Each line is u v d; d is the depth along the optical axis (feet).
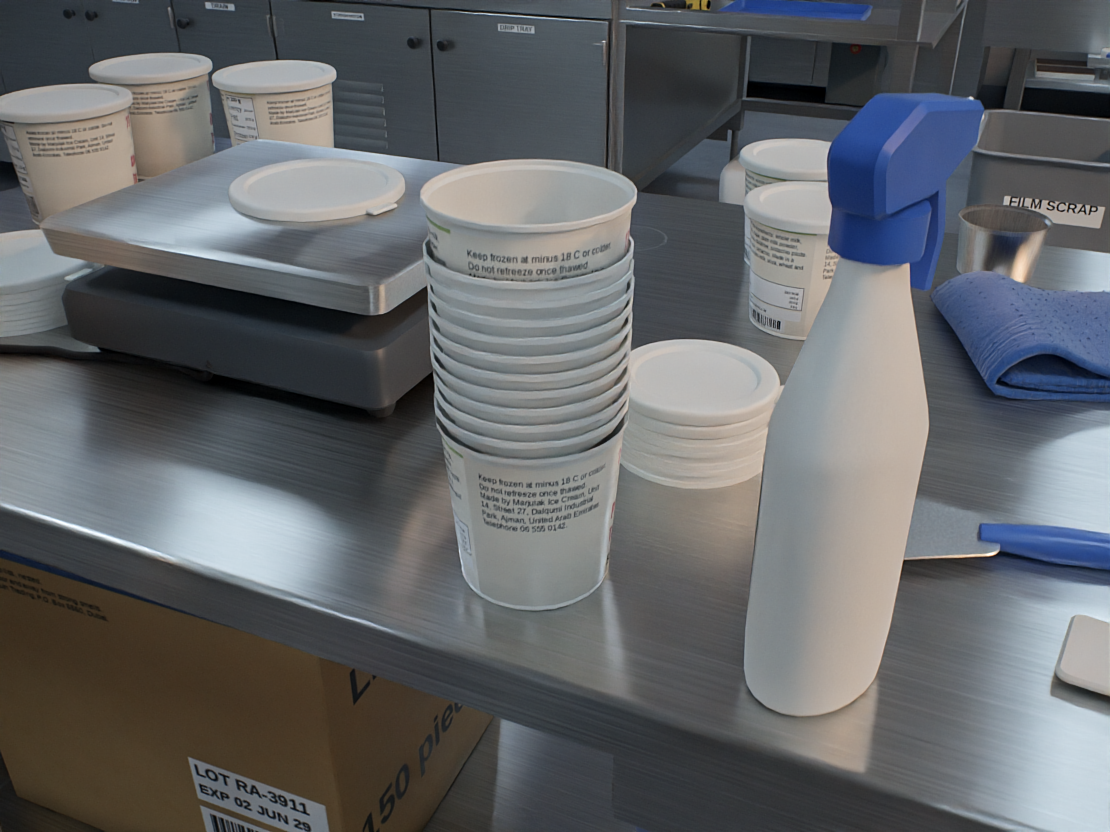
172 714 3.455
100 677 3.518
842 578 1.462
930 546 1.930
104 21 11.244
